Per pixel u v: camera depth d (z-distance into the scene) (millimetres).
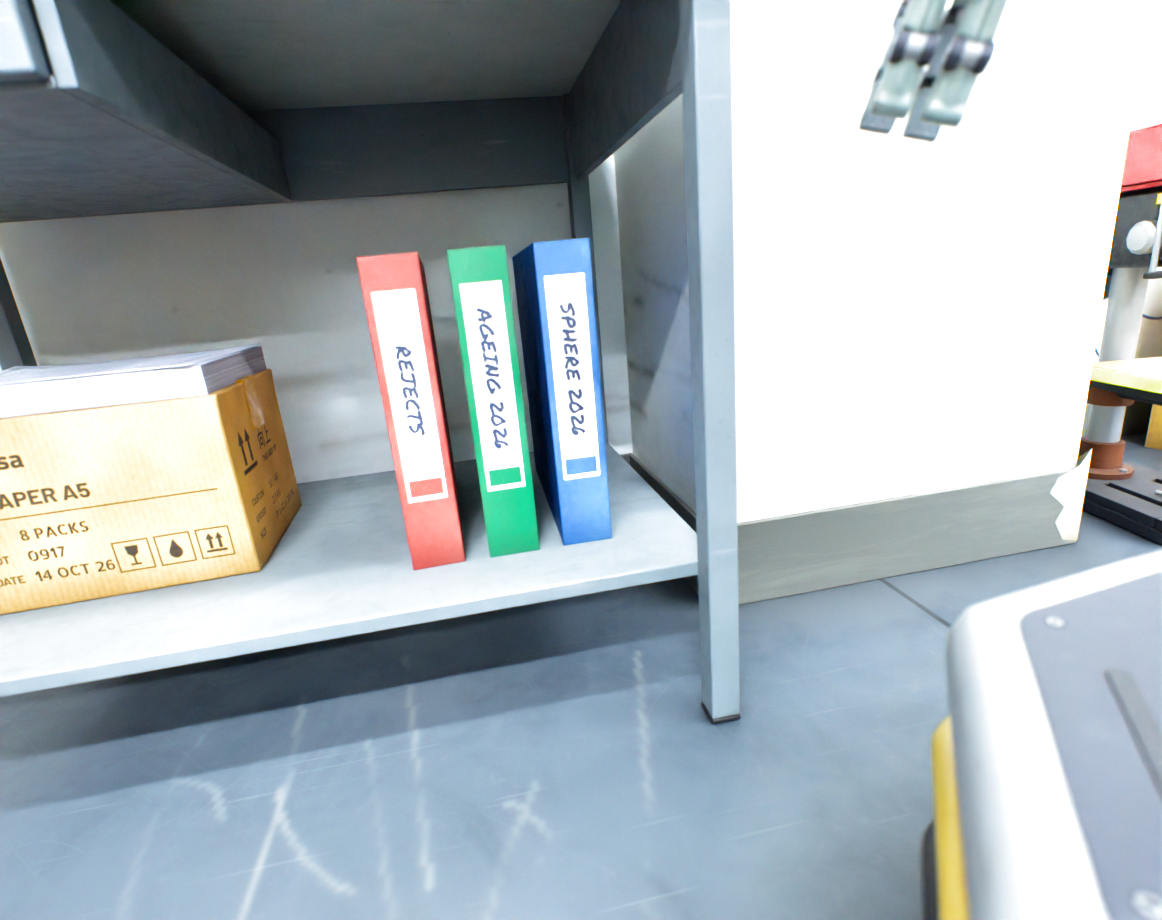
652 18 535
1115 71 724
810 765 554
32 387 576
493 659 756
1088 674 266
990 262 762
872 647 710
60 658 530
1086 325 813
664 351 880
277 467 774
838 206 707
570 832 510
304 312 981
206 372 612
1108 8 702
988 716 255
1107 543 894
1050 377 825
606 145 736
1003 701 259
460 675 731
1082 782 214
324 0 555
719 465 536
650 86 562
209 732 673
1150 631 290
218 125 625
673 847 488
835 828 491
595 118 770
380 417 1048
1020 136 725
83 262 908
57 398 582
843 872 456
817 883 449
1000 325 789
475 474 939
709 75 448
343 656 792
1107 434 1034
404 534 731
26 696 771
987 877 198
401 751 618
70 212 808
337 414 1034
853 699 631
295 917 461
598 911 444
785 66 655
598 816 522
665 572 592
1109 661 273
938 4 313
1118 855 188
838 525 818
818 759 560
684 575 597
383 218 965
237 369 699
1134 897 176
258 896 480
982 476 849
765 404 758
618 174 986
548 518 738
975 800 227
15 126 448
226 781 601
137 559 634
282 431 825
